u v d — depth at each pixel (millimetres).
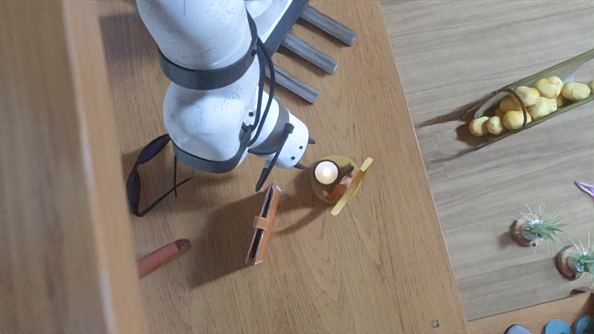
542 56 1711
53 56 124
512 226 1594
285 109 556
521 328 1409
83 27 135
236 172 724
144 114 741
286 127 538
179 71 344
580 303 1458
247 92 413
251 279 695
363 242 705
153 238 706
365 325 683
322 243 704
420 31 1728
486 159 1641
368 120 739
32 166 119
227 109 400
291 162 582
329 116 740
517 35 1725
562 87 1526
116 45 762
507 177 1629
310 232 707
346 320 684
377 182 721
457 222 1601
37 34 125
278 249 703
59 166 119
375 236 706
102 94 139
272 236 706
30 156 119
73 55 125
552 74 1521
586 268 1518
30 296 113
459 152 1645
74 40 127
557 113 1334
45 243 115
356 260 700
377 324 683
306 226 709
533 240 1443
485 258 1579
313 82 750
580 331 1428
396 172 724
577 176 1630
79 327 111
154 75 753
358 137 734
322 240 705
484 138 1654
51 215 116
